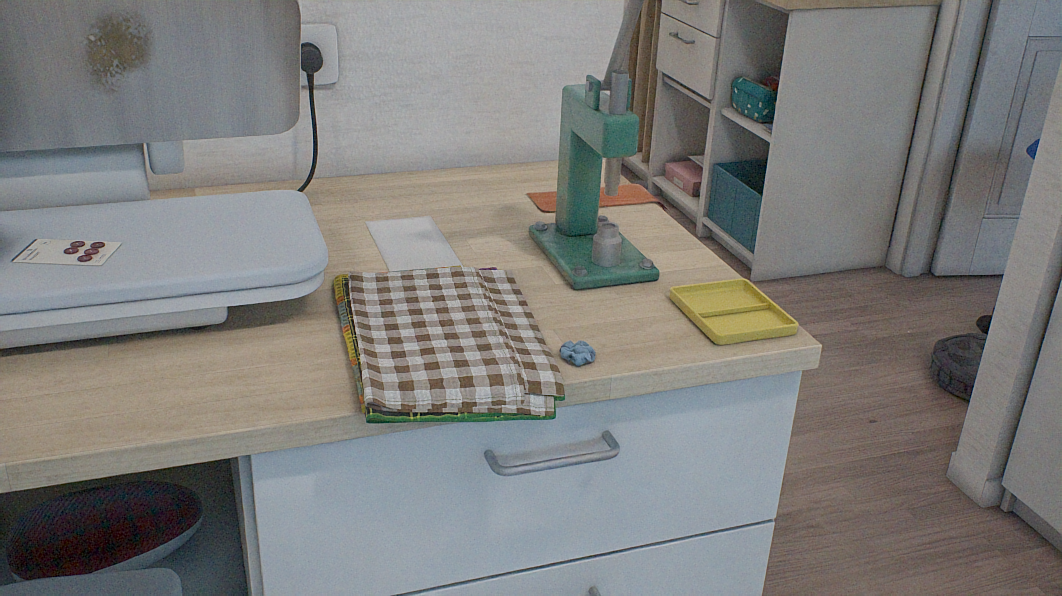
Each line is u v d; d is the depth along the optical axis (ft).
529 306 3.806
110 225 3.712
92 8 3.308
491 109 5.068
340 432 3.143
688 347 3.574
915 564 7.046
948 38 10.165
